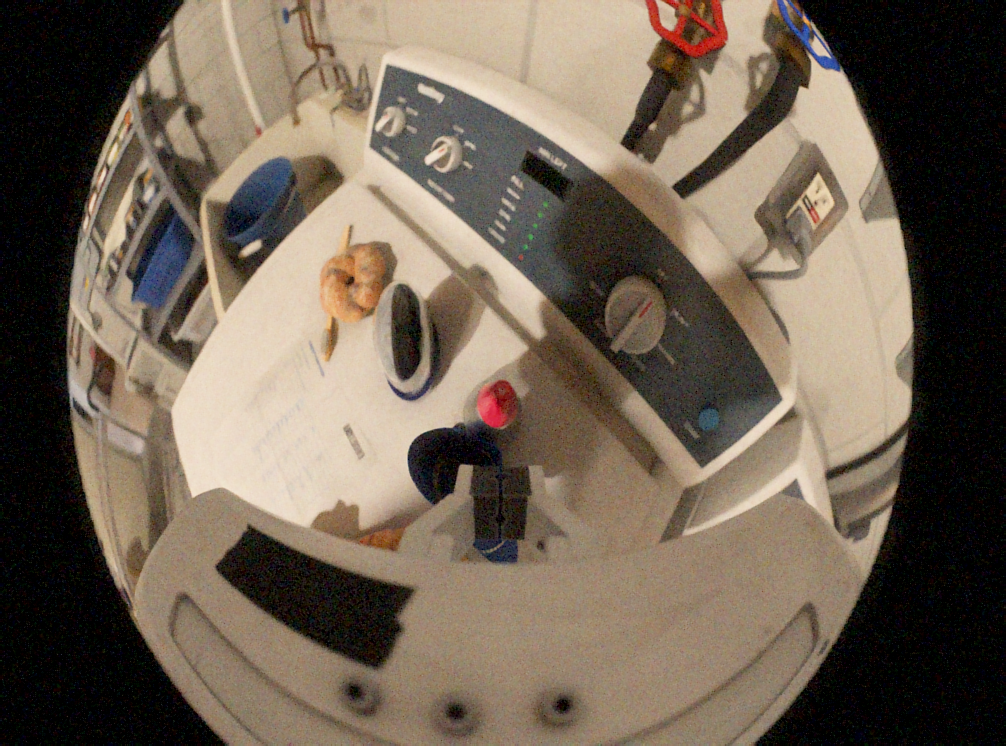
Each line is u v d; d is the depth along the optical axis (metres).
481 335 0.320
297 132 0.675
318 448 0.266
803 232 0.122
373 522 0.249
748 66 0.107
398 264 0.341
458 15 0.307
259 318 0.305
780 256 0.208
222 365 0.279
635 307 0.236
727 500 0.238
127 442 0.731
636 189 0.217
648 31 0.173
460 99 0.271
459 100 0.273
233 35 0.298
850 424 0.137
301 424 0.271
